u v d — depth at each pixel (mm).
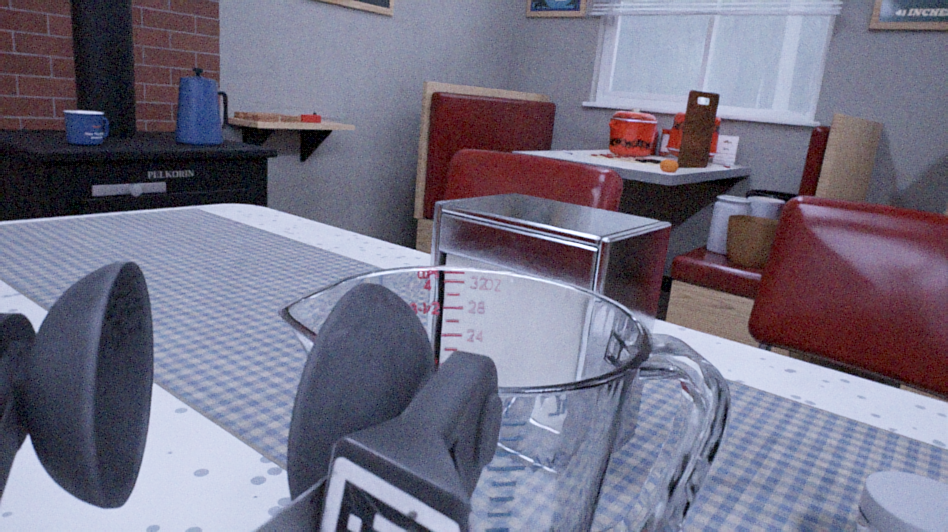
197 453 375
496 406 99
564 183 1284
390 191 3467
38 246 754
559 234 347
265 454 379
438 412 82
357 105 3148
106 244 789
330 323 93
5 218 1662
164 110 2383
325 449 88
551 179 1301
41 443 90
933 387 943
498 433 104
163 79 2354
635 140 3214
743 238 2307
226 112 1918
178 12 2342
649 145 3253
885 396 547
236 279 699
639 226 376
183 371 474
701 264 2359
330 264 791
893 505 292
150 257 751
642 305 389
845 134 2101
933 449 459
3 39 1948
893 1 2773
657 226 382
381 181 3396
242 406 431
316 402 88
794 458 429
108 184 1572
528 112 3626
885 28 2806
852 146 2281
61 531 302
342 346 91
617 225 371
